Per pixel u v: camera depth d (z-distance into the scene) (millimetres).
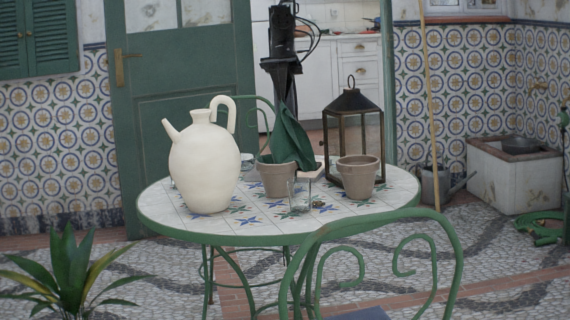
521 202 3677
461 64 4076
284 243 1498
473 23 4026
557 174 3688
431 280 2907
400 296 2771
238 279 3049
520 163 3621
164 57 3512
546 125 3837
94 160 3769
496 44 4094
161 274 3137
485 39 4072
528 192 3672
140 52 3446
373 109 1805
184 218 1645
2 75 3465
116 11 3341
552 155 3645
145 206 1761
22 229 3763
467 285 2820
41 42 3484
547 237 3292
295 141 1775
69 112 3680
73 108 3680
